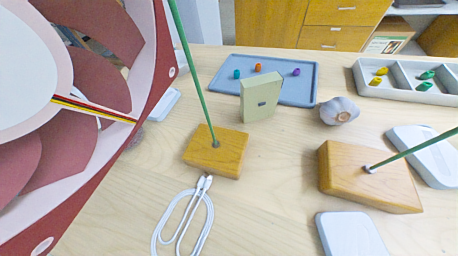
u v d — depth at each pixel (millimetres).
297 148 254
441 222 179
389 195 172
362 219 176
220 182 233
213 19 698
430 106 277
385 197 171
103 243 201
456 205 187
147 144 291
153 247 191
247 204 211
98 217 221
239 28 1430
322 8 1130
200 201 220
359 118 277
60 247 203
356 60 347
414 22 1402
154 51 71
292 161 242
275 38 1399
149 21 62
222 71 404
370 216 189
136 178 252
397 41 1226
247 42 1511
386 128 260
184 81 404
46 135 54
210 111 327
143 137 303
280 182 224
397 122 264
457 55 1118
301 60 386
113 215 221
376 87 285
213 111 326
